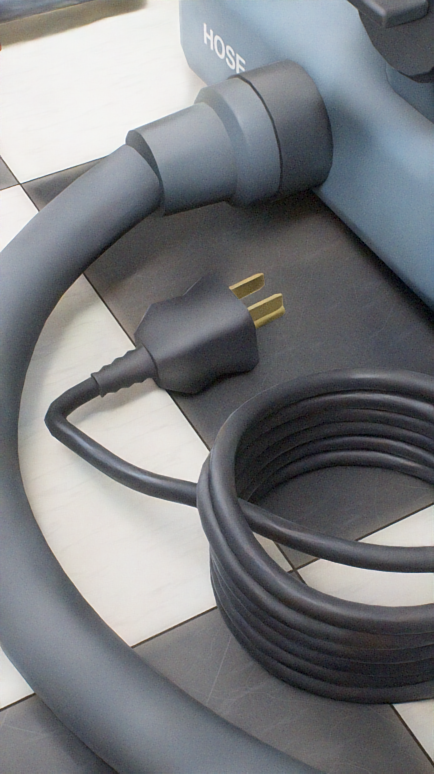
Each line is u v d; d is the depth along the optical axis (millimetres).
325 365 418
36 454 390
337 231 471
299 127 422
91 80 552
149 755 290
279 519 326
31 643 313
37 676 311
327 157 433
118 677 302
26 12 552
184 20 509
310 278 451
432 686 322
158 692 300
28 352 392
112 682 301
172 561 360
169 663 335
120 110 534
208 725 294
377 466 383
